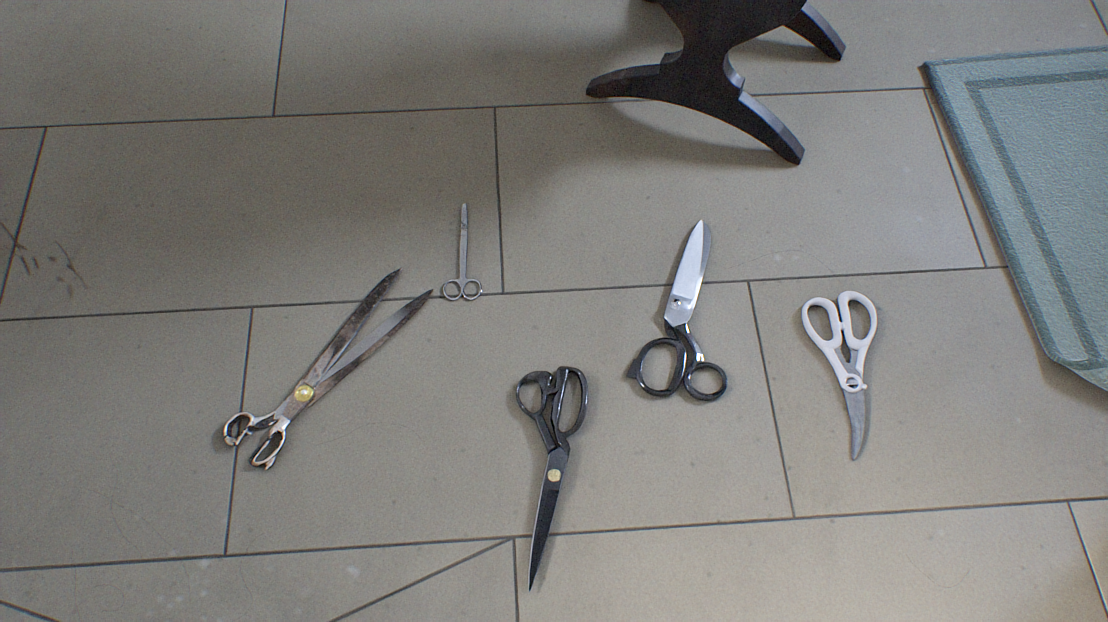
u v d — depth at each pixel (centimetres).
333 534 101.1
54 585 98.0
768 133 124.9
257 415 108.0
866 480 105.1
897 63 137.3
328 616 96.8
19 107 130.6
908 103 133.4
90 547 100.0
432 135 129.2
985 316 116.0
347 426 107.4
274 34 138.4
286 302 115.5
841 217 123.2
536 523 100.9
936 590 99.1
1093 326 114.8
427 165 126.5
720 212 123.4
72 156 126.4
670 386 109.9
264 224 121.3
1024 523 102.9
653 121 131.0
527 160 127.2
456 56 136.7
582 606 97.7
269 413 108.1
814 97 133.7
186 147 127.5
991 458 106.6
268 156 126.9
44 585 98.0
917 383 111.2
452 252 119.6
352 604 97.5
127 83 133.1
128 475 104.1
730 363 112.2
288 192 123.9
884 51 138.4
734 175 126.5
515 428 107.6
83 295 115.6
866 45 139.0
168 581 98.4
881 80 135.5
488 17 140.8
